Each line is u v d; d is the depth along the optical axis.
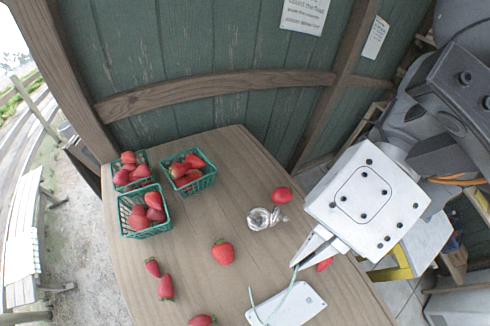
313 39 0.458
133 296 0.245
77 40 0.198
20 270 0.446
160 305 0.243
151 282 0.269
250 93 0.582
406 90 0.053
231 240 0.338
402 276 0.294
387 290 0.886
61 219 1.107
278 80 0.527
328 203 0.136
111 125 0.425
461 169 0.051
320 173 1.631
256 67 0.494
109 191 0.385
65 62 0.188
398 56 0.704
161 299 0.250
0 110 2.295
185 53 0.364
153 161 0.457
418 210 0.103
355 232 0.127
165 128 0.542
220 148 0.502
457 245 0.553
